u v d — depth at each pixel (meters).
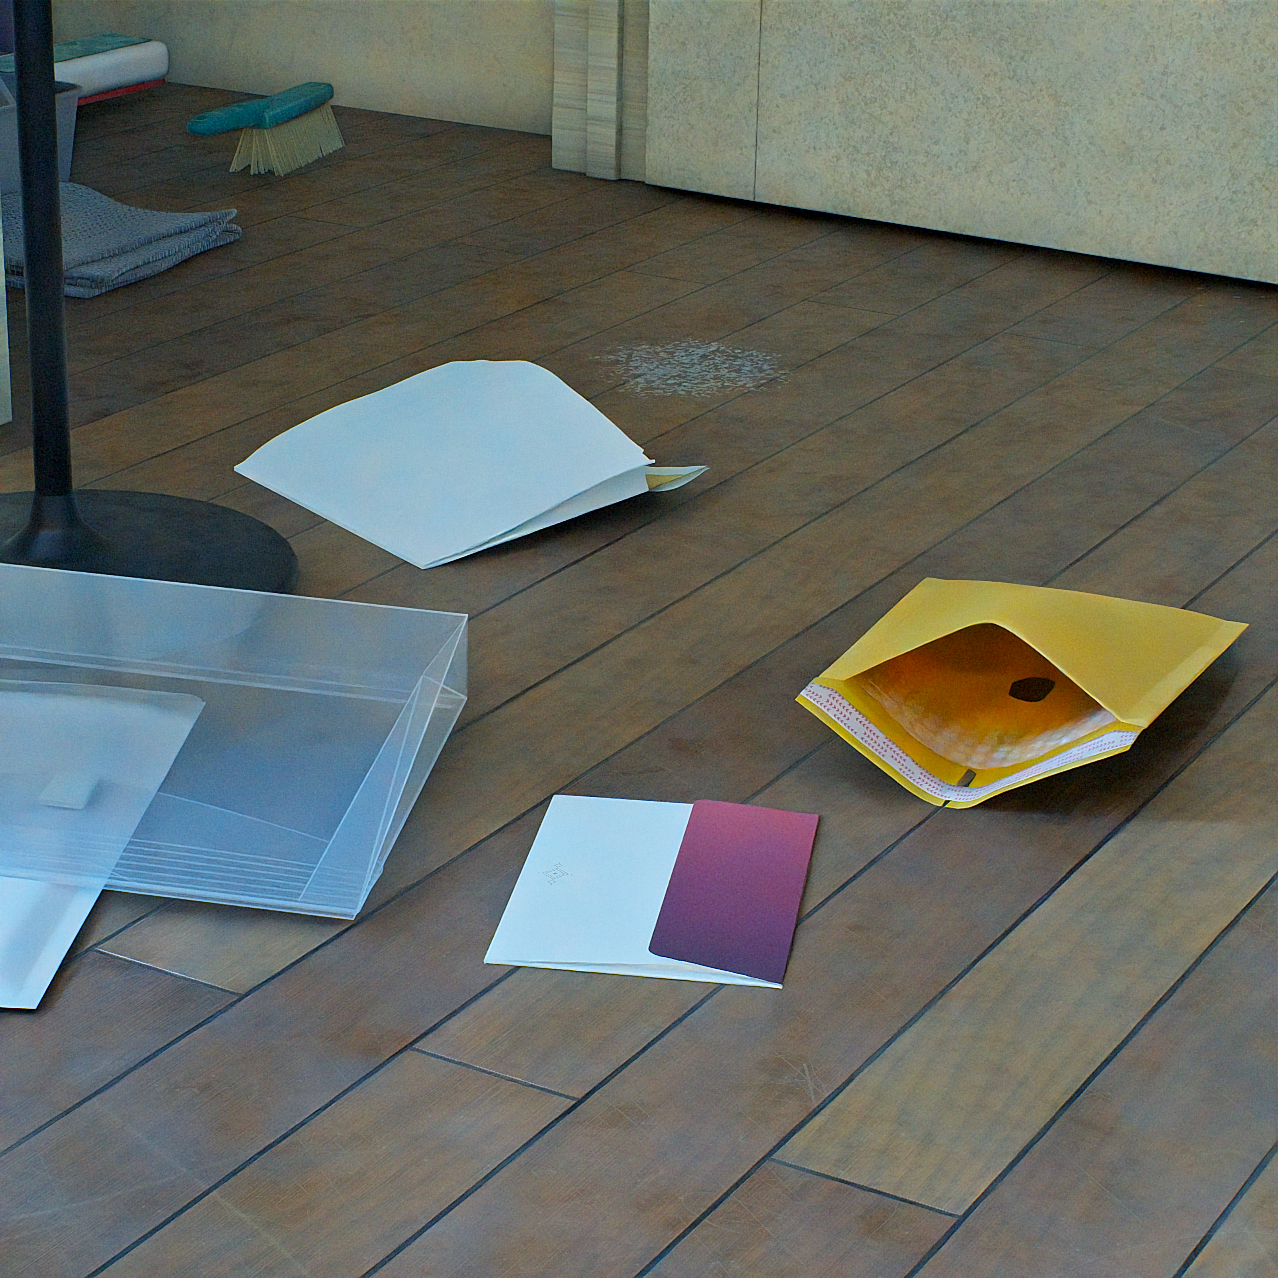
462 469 1.906
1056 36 2.543
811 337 2.360
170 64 3.252
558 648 1.734
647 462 1.912
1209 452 2.107
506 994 1.343
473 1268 1.139
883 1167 1.213
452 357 2.287
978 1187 1.200
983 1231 1.171
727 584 1.838
